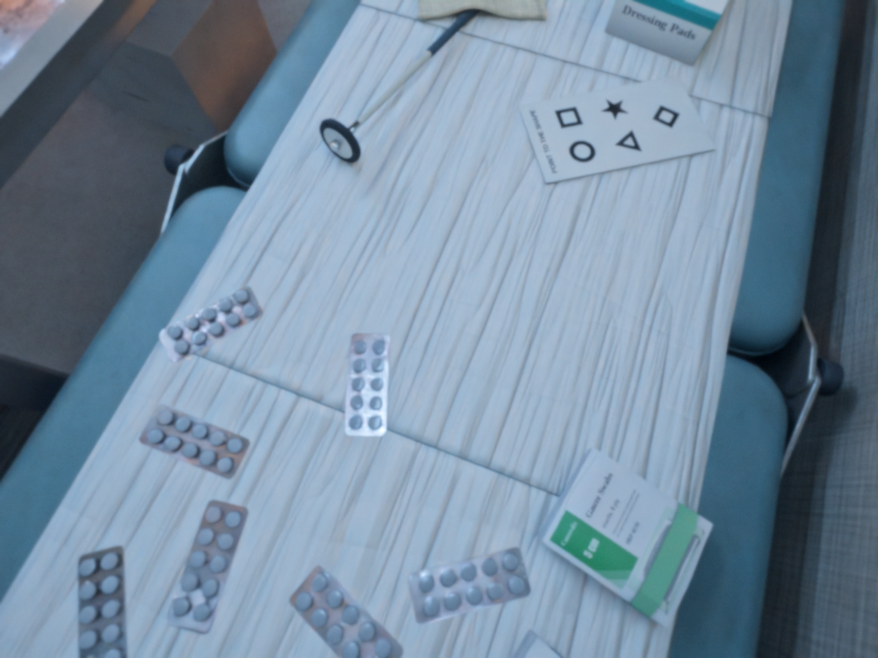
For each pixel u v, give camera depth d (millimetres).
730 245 480
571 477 404
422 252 480
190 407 429
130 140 1221
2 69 433
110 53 531
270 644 368
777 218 494
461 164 514
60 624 373
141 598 379
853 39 680
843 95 655
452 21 583
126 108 1230
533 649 344
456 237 486
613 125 526
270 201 501
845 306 506
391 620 373
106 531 395
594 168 507
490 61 562
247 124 538
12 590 381
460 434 420
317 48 574
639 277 469
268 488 406
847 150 601
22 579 384
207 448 416
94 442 422
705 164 512
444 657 364
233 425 423
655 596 351
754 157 515
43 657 366
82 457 418
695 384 433
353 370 438
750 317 459
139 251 1115
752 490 406
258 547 391
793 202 500
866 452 416
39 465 416
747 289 467
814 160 519
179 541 392
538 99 543
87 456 418
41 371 593
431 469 410
